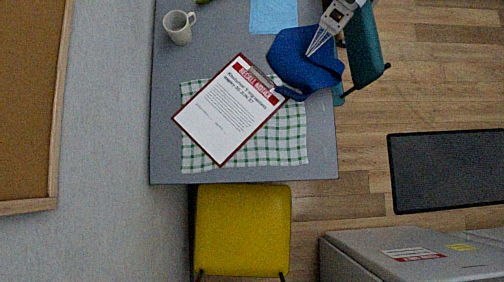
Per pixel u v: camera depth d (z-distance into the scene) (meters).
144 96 0.834
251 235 1.062
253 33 0.905
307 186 1.555
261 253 1.048
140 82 0.800
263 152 0.847
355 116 1.616
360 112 1.620
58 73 0.395
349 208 1.536
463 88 1.650
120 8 0.653
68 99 0.446
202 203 1.083
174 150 0.848
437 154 1.578
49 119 0.380
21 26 0.323
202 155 0.845
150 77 0.894
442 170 1.564
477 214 1.530
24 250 0.331
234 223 1.068
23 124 0.328
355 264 0.996
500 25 1.724
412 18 1.720
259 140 0.853
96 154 0.537
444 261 0.826
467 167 1.567
